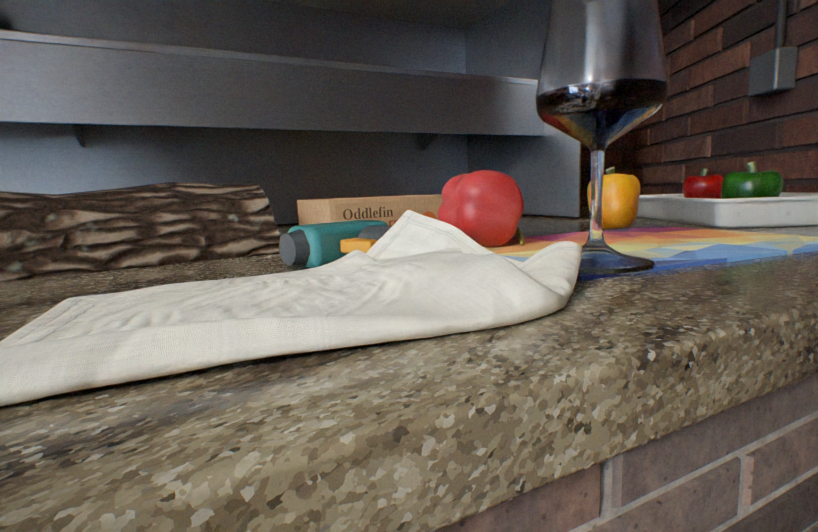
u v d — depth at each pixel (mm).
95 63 608
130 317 240
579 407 163
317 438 125
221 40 930
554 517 218
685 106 1215
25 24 793
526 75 986
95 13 834
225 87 680
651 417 183
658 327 209
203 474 111
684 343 190
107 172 870
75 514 99
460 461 142
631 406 177
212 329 176
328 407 143
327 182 1062
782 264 349
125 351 163
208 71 668
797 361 233
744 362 210
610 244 476
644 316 227
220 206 515
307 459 120
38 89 585
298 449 120
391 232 406
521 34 987
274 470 116
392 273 295
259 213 532
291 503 118
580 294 278
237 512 112
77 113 605
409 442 133
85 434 131
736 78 1015
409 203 566
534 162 991
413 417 135
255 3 950
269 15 965
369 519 130
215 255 498
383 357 184
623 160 1526
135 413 143
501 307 216
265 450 120
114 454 120
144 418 140
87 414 144
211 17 918
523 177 1028
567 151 903
